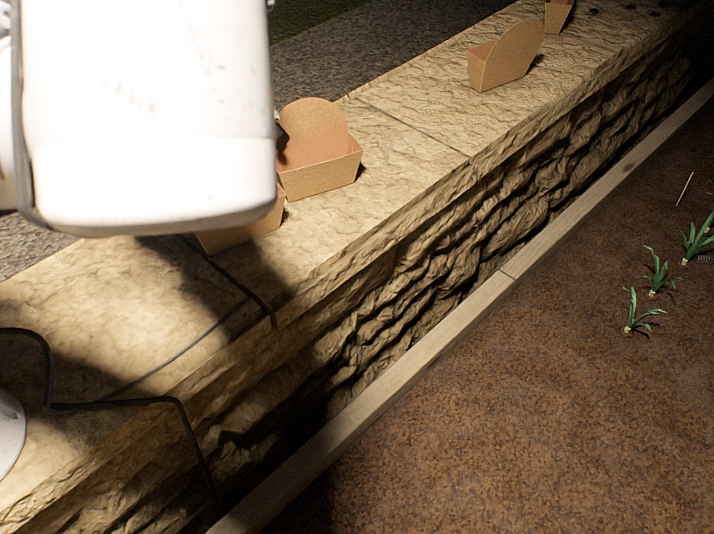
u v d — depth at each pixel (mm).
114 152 218
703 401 995
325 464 910
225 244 897
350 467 925
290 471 881
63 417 720
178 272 876
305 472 880
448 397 1000
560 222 1240
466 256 1277
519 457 938
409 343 1293
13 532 703
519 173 1273
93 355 780
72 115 218
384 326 1187
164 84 217
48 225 257
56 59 217
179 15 217
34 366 770
